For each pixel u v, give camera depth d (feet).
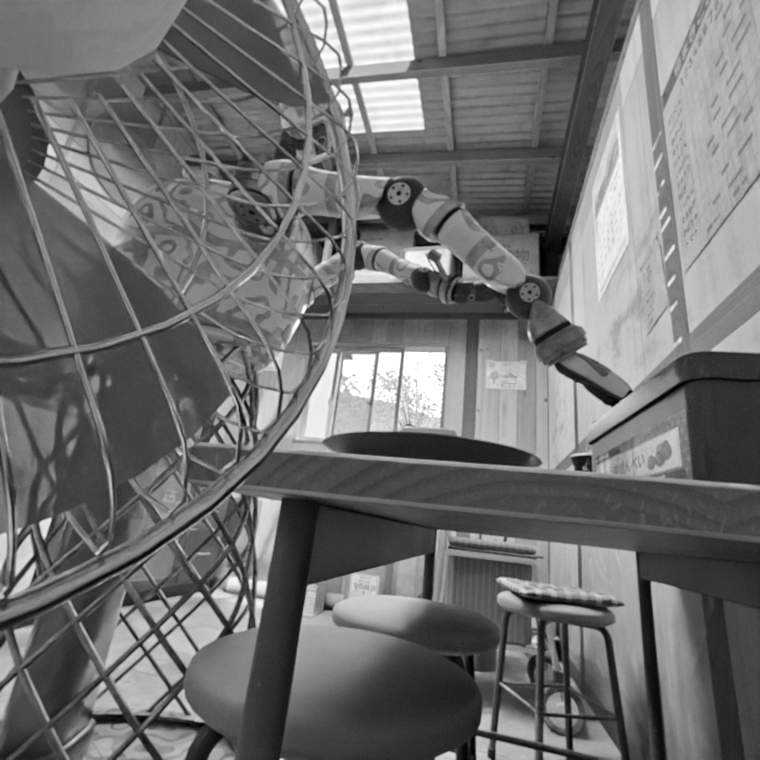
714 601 2.543
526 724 4.510
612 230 4.919
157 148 9.598
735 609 2.344
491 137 9.116
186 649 5.594
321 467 0.760
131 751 2.112
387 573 8.373
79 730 1.992
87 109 7.933
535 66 7.188
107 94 8.327
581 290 6.561
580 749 4.106
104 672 1.680
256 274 2.343
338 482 0.745
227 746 2.244
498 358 10.327
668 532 0.622
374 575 8.271
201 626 6.744
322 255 11.402
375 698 1.139
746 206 2.355
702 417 0.861
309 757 1.018
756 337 2.227
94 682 1.665
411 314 11.197
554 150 8.871
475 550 5.203
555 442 8.570
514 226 9.929
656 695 2.737
